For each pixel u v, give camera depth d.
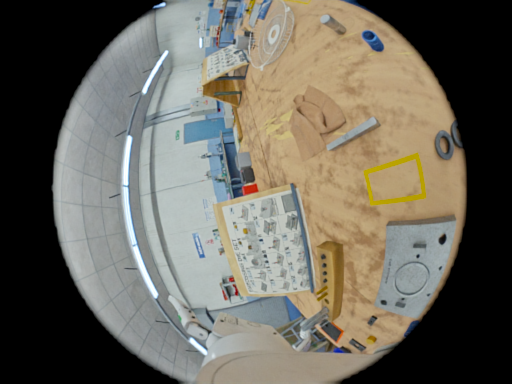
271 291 0.408
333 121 0.198
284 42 0.210
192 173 3.353
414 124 0.059
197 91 3.771
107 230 1.094
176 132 3.356
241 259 0.445
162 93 3.320
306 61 0.197
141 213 2.558
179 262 2.794
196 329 0.054
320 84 0.200
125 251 1.469
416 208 0.079
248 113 0.718
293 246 0.398
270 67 0.345
